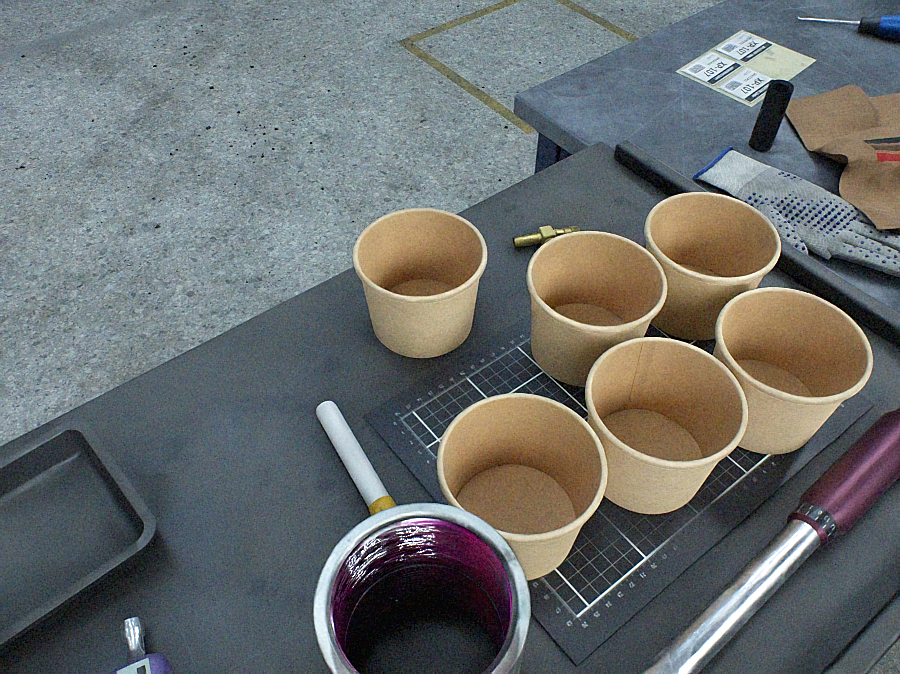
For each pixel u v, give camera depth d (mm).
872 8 1128
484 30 2683
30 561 478
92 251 1952
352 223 2023
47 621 445
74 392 1664
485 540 378
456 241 597
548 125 953
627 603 463
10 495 504
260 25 2703
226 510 505
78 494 508
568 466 489
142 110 2361
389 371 581
